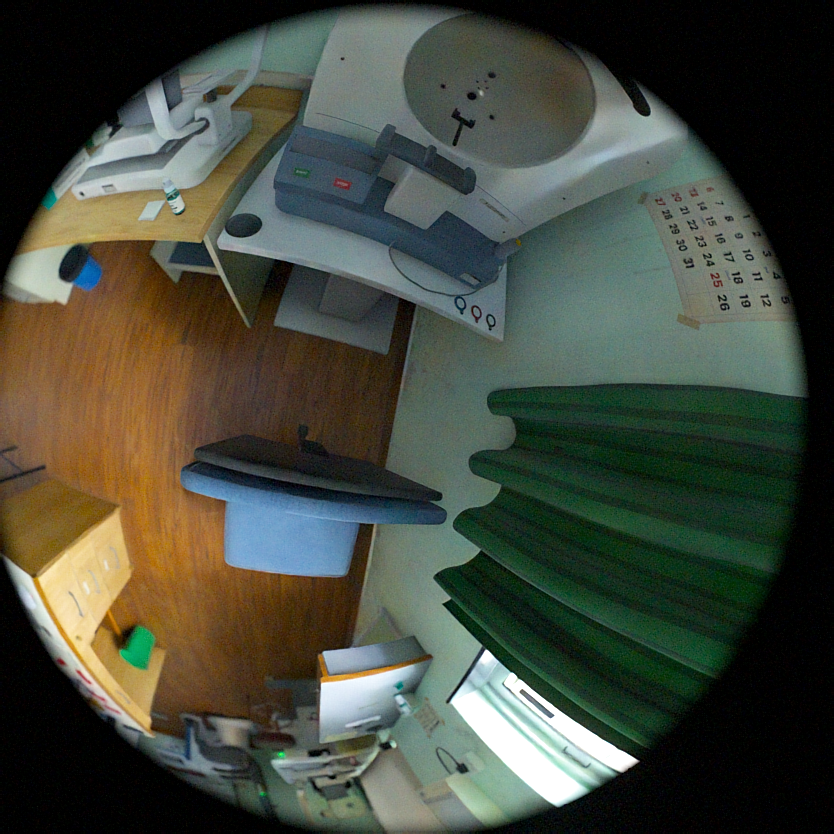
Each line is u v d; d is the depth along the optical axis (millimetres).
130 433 709
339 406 1178
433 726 410
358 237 406
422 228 380
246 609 992
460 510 669
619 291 305
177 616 775
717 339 130
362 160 239
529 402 384
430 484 834
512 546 344
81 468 533
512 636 264
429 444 886
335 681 421
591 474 309
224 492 236
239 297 664
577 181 208
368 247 418
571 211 378
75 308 418
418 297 476
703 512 101
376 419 1267
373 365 1235
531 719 270
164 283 710
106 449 632
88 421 563
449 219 410
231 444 344
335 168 244
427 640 627
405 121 193
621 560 227
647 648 117
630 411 218
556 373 456
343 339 1126
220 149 197
